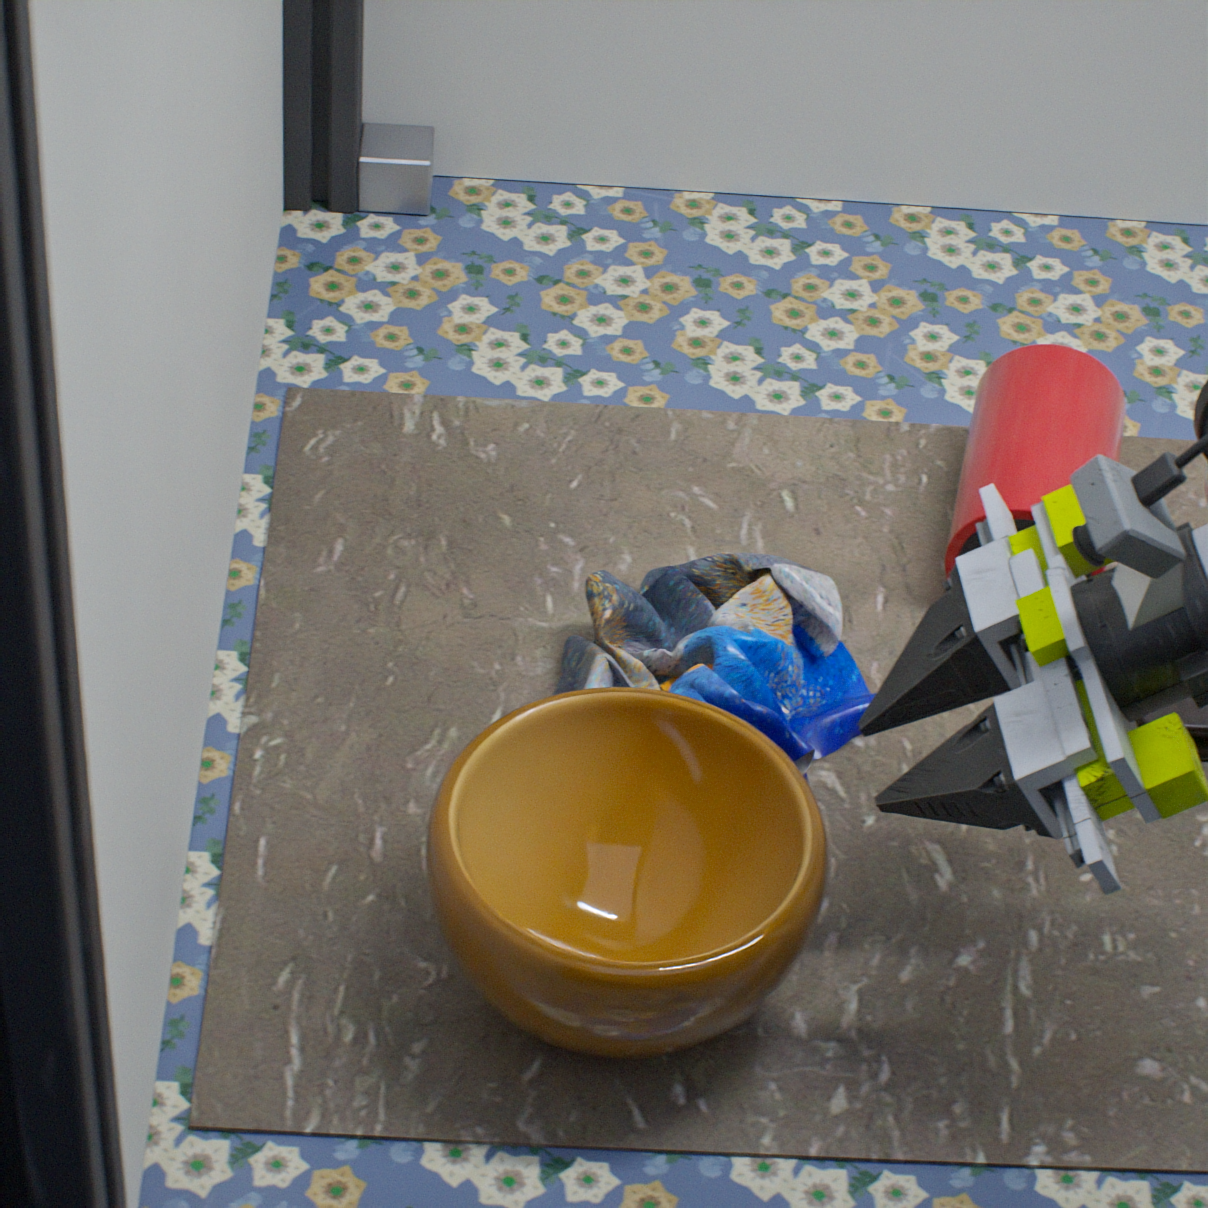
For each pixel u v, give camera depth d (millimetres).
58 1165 649
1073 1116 1178
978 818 1103
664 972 1098
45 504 544
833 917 1246
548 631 1360
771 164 1609
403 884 1243
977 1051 1199
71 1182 654
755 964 1113
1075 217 1632
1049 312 1567
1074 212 1630
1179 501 1458
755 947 1111
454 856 1132
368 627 1354
